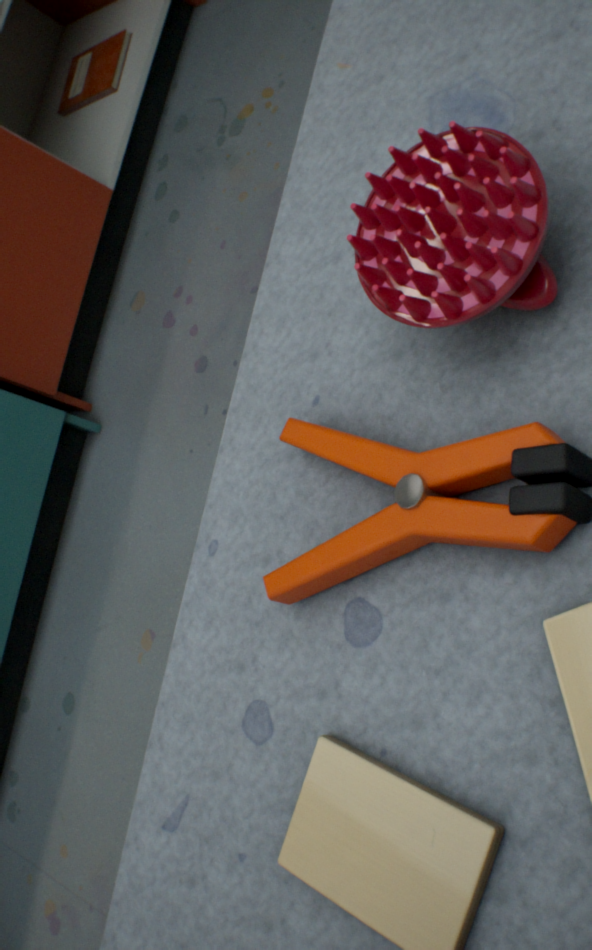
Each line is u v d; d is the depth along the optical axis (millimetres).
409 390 385
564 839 296
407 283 346
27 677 2027
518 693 320
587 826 292
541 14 388
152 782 426
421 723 342
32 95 2453
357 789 343
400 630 358
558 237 355
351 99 455
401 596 362
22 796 1937
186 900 395
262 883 370
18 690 2023
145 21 2195
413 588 359
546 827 301
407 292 345
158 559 1833
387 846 329
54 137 2345
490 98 396
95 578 1952
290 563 379
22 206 1925
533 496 309
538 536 309
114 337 2131
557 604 319
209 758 407
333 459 378
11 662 2006
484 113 396
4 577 1902
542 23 387
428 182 348
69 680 1926
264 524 420
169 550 1818
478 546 345
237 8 2158
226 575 428
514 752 315
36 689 1995
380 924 322
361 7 468
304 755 373
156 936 401
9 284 1920
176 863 404
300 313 440
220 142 2056
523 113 382
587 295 341
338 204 441
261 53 2044
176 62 2269
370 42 457
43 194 1959
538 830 302
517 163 321
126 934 413
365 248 352
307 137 469
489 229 323
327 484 402
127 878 421
